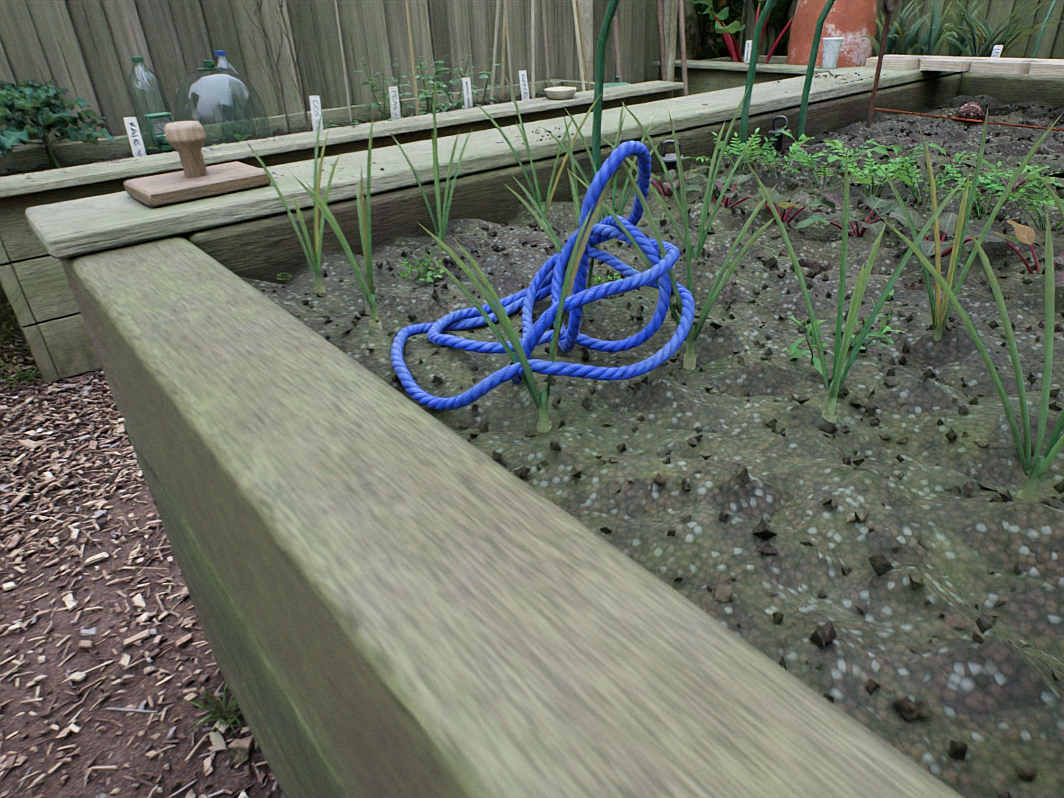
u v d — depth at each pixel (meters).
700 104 1.126
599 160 0.901
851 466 0.387
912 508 0.359
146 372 0.445
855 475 0.375
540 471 0.407
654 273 0.445
